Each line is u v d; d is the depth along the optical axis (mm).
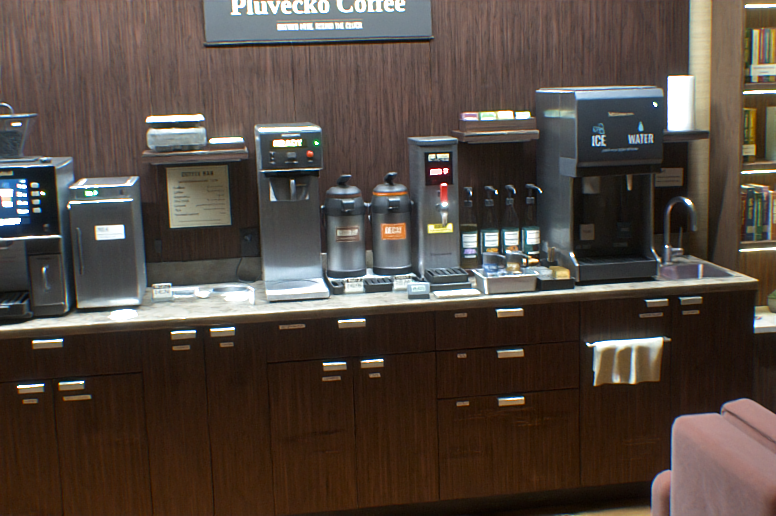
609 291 4112
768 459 2561
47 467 3886
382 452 4086
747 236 4666
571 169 4159
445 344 4059
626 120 4099
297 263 4321
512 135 4400
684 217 4820
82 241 3945
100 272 3974
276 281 4305
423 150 4259
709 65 4749
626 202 4318
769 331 4585
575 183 4318
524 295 4061
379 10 4436
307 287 4159
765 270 4934
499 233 4690
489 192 4465
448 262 4347
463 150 4606
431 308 4007
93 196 3960
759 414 2760
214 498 4006
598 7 4604
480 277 4130
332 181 4535
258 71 4414
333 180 4535
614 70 4659
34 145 4316
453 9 4504
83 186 3964
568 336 4135
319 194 4535
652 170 4161
